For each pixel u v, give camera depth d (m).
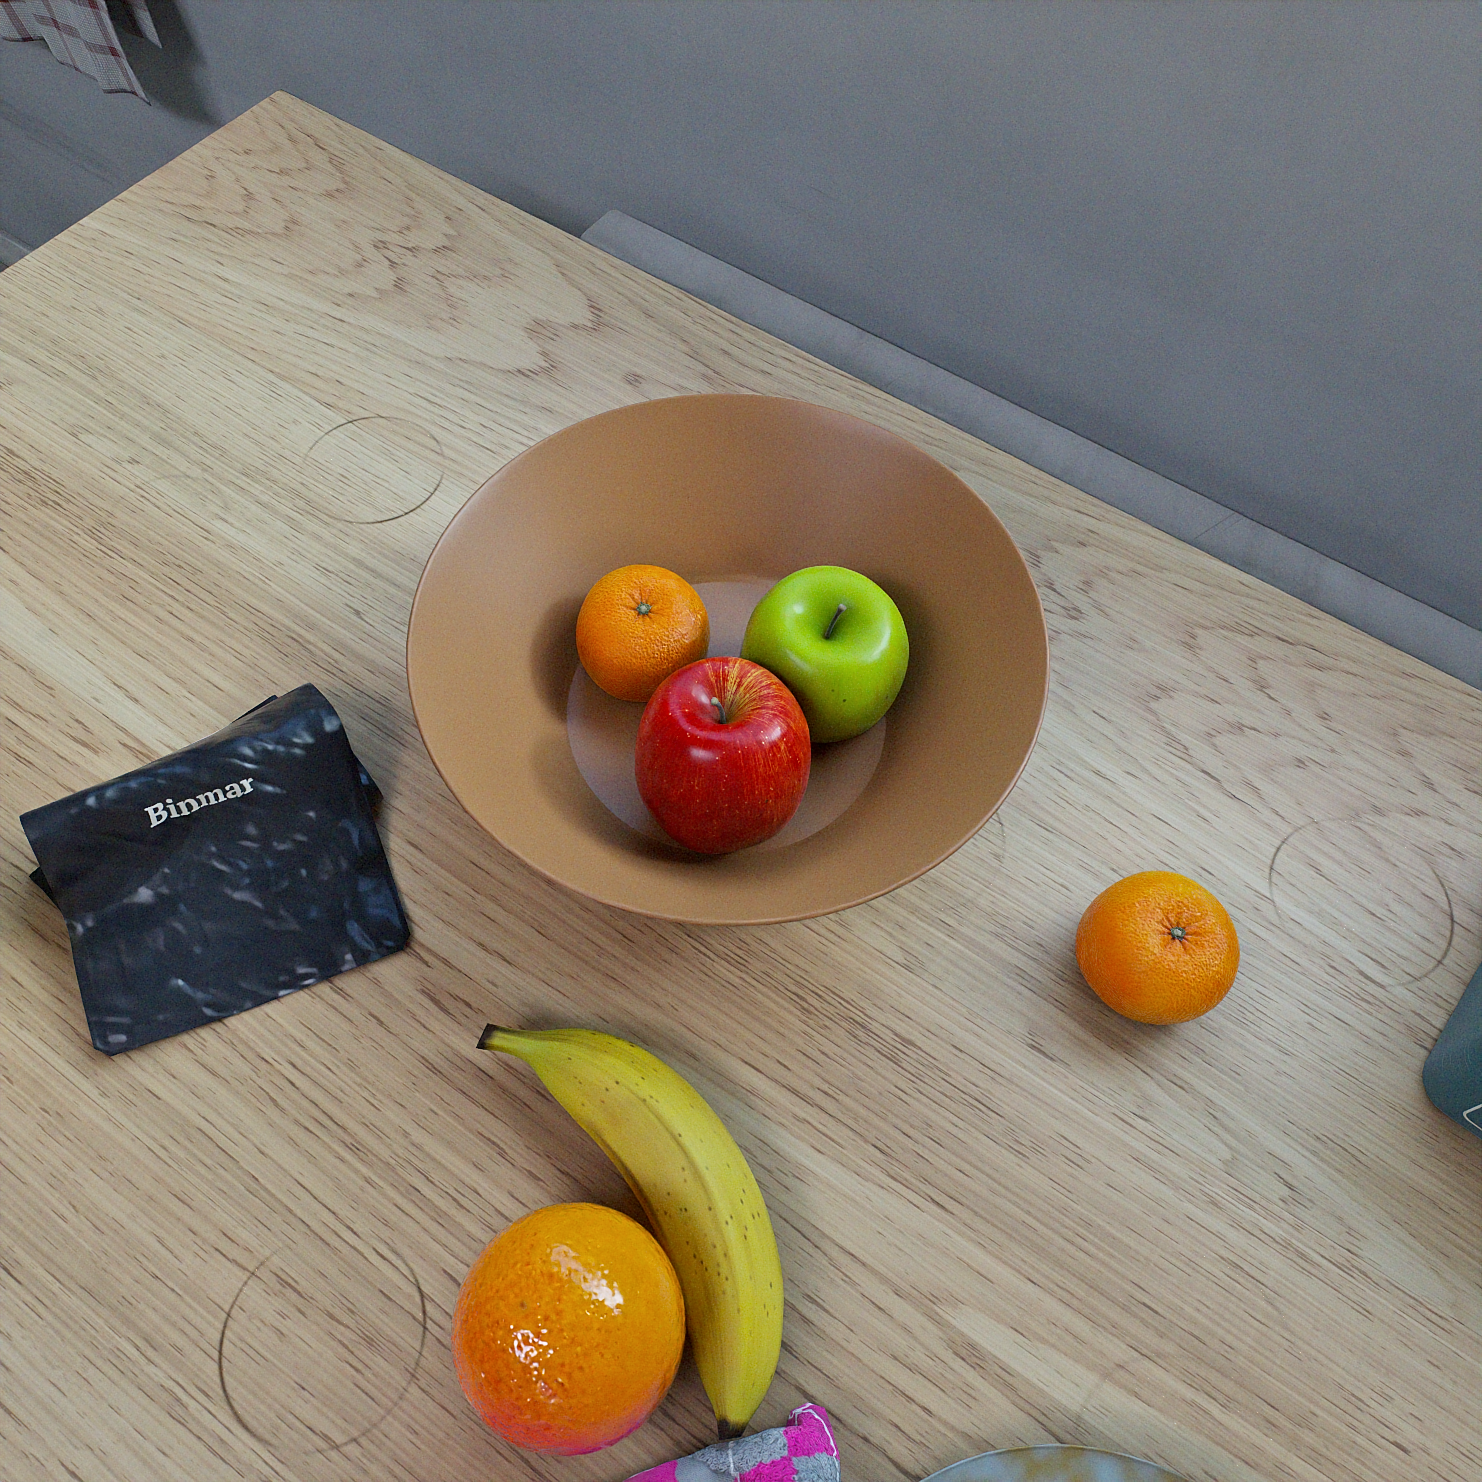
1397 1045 0.511
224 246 0.733
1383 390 0.716
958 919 0.533
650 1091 0.456
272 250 0.733
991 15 0.690
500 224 0.752
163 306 0.706
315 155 0.779
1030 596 0.530
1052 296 0.801
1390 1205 0.479
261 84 1.132
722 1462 0.410
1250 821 0.562
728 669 0.508
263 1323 0.445
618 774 0.556
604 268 0.735
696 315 0.717
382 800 0.552
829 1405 0.438
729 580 0.612
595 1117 0.457
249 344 0.693
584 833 0.510
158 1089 0.485
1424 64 0.586
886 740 0.568
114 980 0.493
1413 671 0.607
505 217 0.755
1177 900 0.491
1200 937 0.486
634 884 0.476
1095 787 0.568
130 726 0.567
